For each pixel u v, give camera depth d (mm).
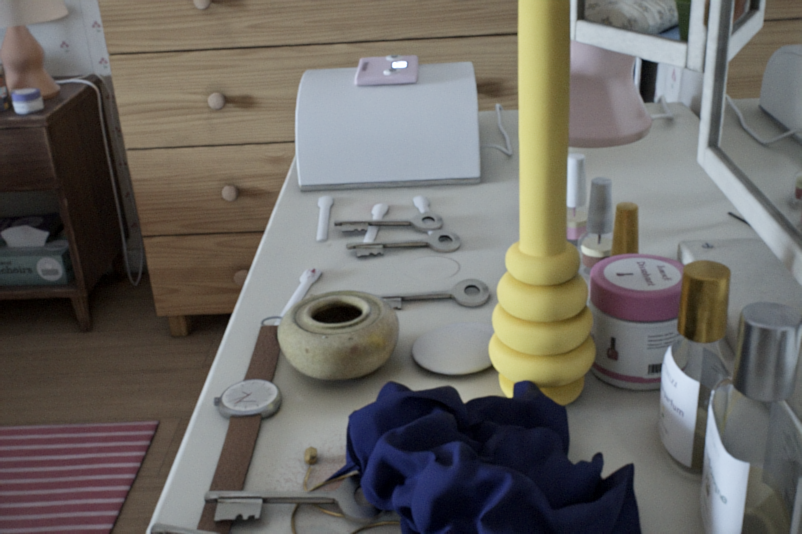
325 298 581
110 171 2291
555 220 482
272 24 1843
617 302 517
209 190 1996
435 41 1850
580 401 529
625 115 936
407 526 436
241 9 1832
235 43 1861
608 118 931
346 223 773
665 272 534
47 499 1661
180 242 2050
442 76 892
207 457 501
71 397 1976
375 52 1862
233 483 475
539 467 432
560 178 473
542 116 457
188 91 1905
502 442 435
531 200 479
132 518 1608
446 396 453
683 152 911
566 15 440
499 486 389
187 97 1910
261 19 1839
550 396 513
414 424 427
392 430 427
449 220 786
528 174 474
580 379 524
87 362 2108
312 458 487
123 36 1860
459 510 402
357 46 1858
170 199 2007
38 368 2096
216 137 1945
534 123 460
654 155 908
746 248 665
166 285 2097
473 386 550
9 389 2020
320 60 1871
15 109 1987
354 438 457
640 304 511
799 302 588
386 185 865
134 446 1789
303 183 866
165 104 1918
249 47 1875
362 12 1829
